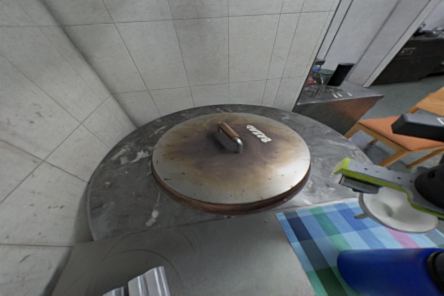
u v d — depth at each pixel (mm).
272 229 302
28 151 339
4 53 334
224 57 666
